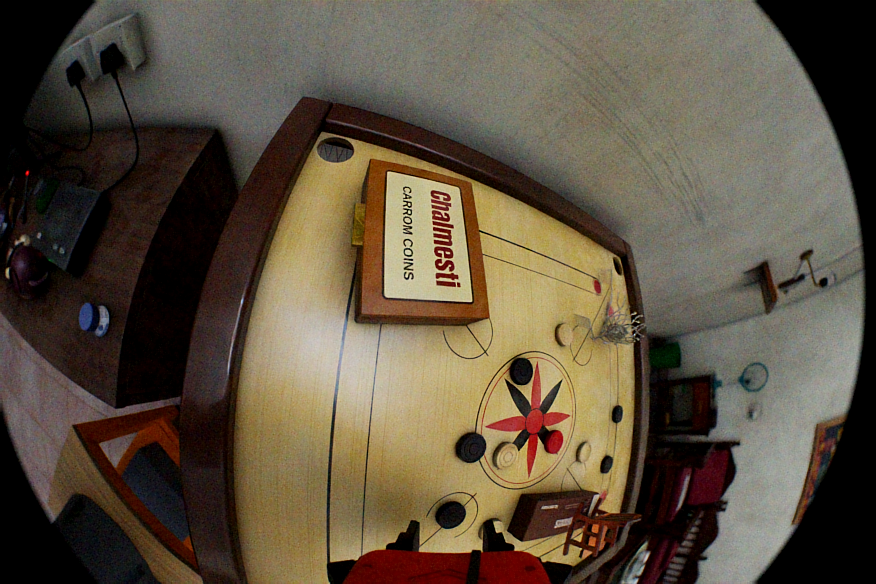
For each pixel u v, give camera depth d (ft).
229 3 0.332
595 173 1.143
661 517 2.571
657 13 0.249
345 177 0.809
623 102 0.692
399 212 0.689
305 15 0.497
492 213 1.033
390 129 0.875
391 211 0.680
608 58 0.535
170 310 0.920
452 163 0.972
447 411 0.723
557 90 0.756
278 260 0.652
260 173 0.629
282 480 0.488
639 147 0.877
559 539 0.719
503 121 0.974
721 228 1.127
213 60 0.557
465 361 0.793
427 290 0.655
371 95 0.896
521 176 1.114
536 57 0.640
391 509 0.567
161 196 0.733
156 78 0.483
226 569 0.261
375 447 0.614
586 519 0.616
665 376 5.271
